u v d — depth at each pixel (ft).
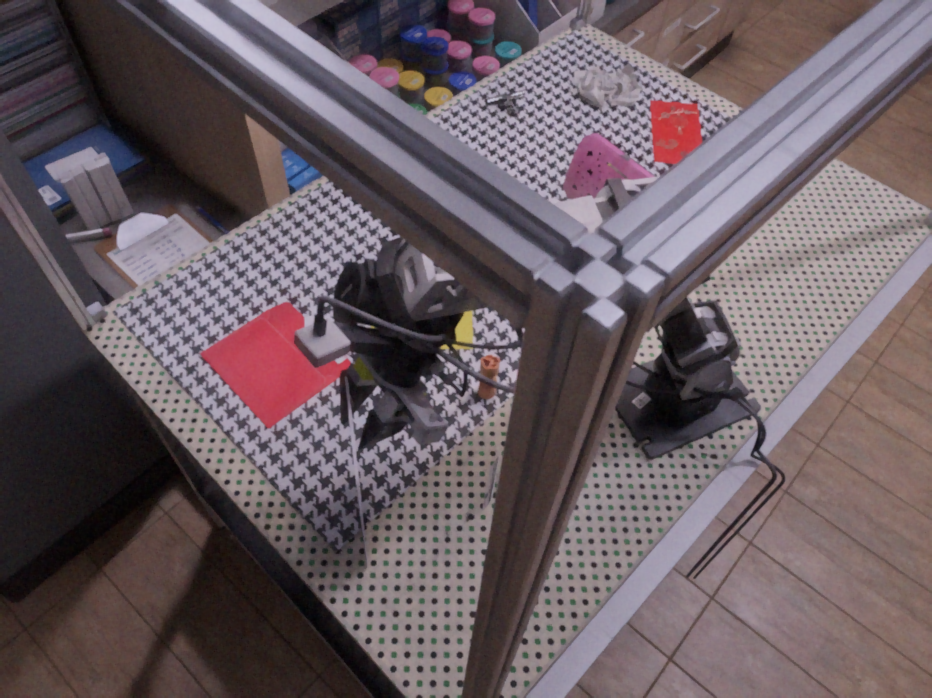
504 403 3.279
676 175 0.549
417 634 2.710
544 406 0.615
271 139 3.974
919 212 4.048
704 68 8.833
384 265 2.168
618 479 3.088
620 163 3.362
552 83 4.585
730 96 8.543
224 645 4.977
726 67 8.856
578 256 0.507
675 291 0.539
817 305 3.655
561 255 0.520
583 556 2.896
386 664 2.649
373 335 2.281
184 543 5.362
